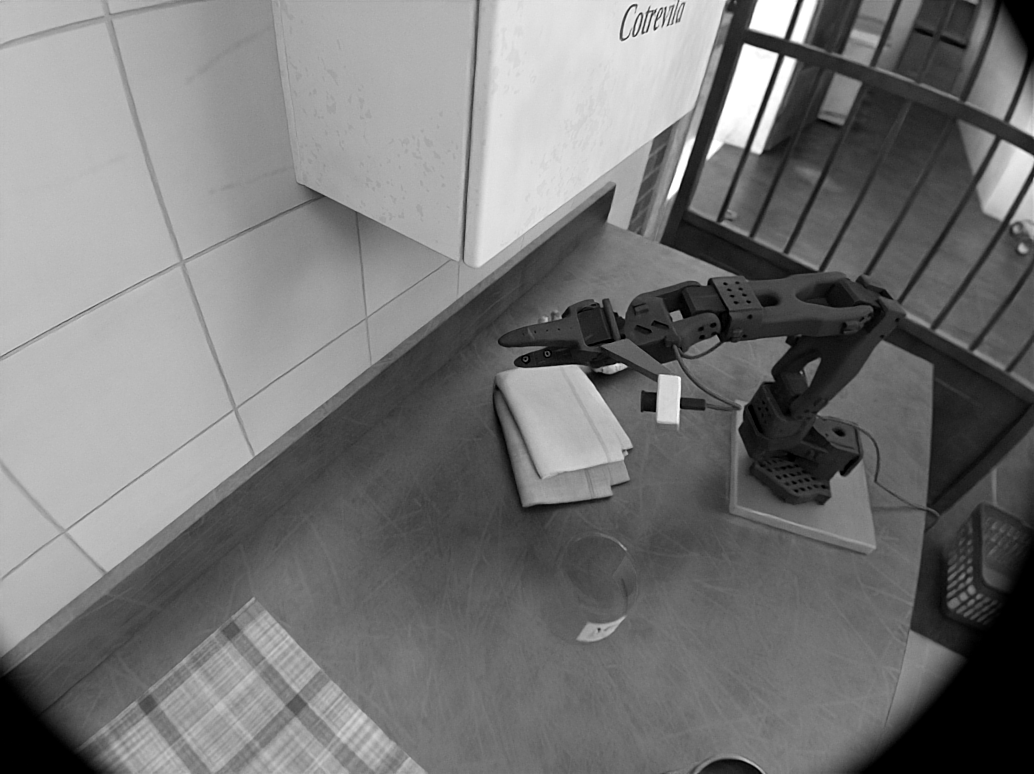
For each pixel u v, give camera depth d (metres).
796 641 0.442
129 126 0.264
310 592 0.457
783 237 2.769
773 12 3.135
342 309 0.484
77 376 0.299
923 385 0.708
